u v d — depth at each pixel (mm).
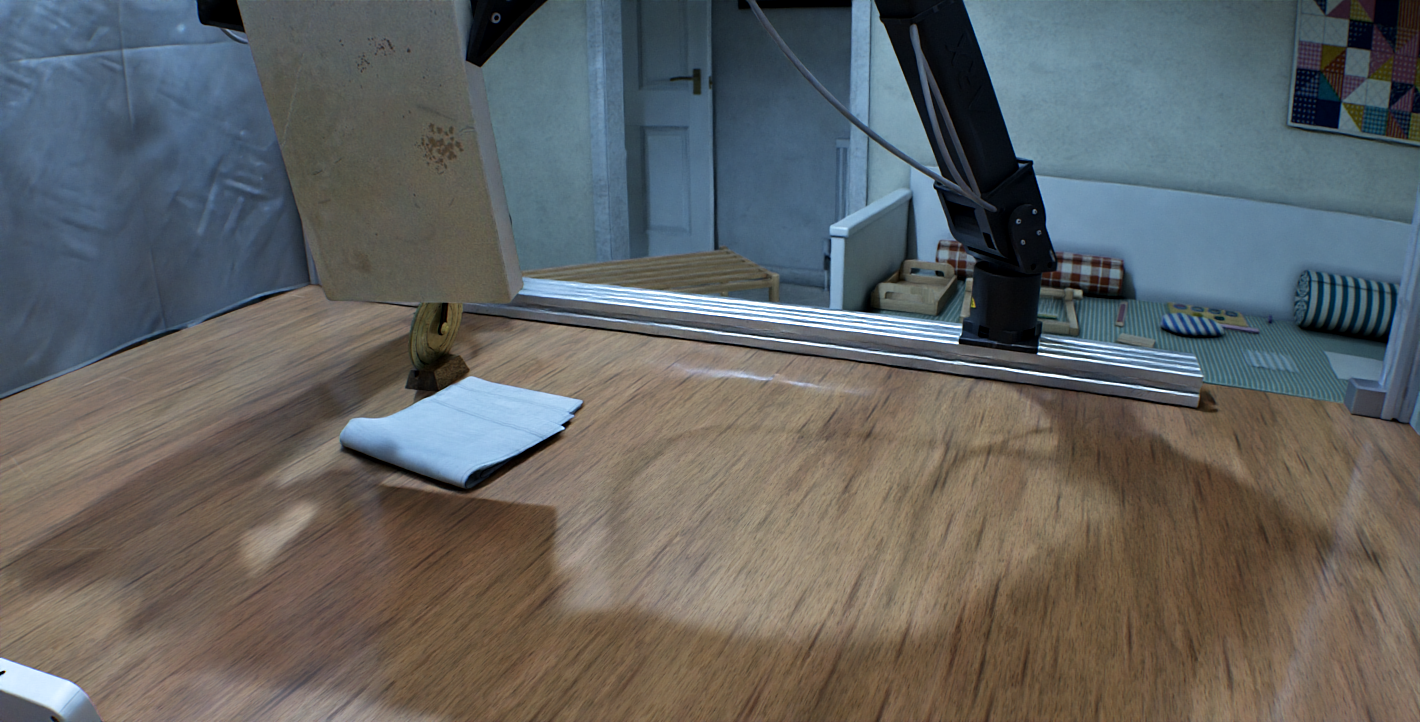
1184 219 2187
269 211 1012
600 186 2971
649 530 495
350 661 374
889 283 2129
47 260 724
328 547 468
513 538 484
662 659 385
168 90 832
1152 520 492
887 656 385
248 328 894
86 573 425
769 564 460
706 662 383
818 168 3914
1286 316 2144
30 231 701
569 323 876
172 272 885
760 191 4075
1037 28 2215
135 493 521
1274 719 323
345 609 412
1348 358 1814
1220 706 335
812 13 3661
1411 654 350
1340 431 607
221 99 918
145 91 802
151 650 367
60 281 743
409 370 754
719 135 4061
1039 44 2229
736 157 4064
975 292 714
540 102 2973
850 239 1972
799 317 793
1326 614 389
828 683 368
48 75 691
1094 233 2311
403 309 949
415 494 532
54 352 745
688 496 533
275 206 1016
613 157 2965
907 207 2504
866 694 360
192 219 901
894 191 2468
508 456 568
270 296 2427
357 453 589
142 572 431
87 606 395
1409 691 325
